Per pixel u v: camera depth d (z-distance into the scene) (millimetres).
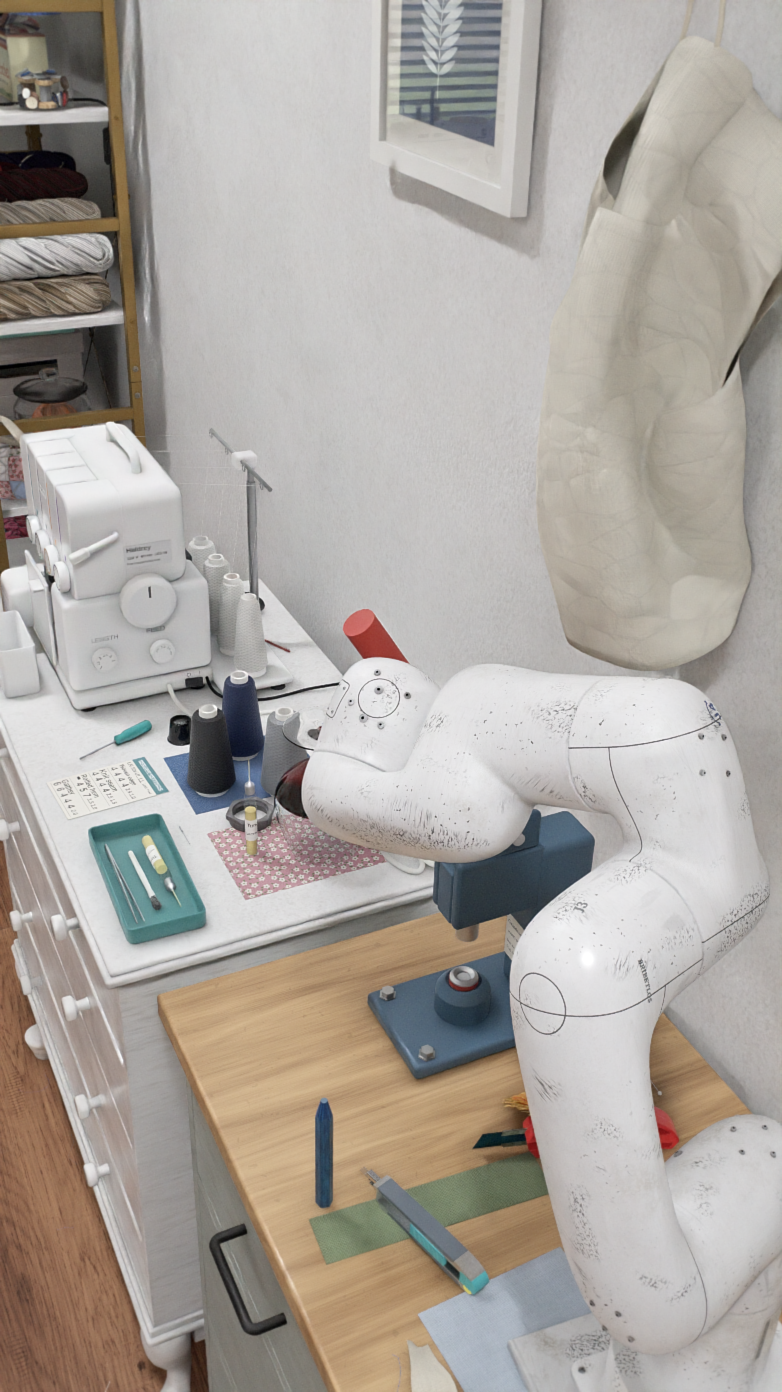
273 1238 1088
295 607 2145
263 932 1435
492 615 1536
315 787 881
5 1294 1985
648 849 746
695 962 722
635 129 1006
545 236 1281
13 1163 2185
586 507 1038
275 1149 1164
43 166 2551
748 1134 817
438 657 1692
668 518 1083
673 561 1095
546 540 1099
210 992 1324
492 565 1512
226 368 2218
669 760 722
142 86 2323
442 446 1565
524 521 1426
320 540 1985
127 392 2840
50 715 1784
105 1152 1785
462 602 1599
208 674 1837
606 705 746
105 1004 1512
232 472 2300
